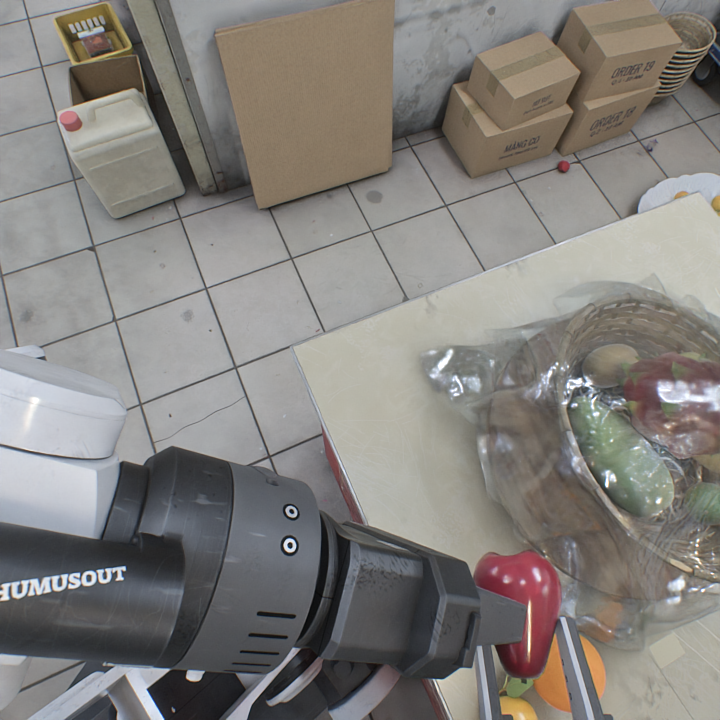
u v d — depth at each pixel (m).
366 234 1.683
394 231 1.696
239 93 1.314
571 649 0.279
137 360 1.470
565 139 1.819
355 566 0.208
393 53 1.492
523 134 1.682
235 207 1.686
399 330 0.659
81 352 1.466
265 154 1.498
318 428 1.436
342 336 0.651
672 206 0.769
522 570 0.297
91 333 1.489
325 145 1.565
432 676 0.218
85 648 0.135
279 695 0.679
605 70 1.568
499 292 0.691
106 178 1.468
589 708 0.254
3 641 0.125
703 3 1.888
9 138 1.725
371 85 1.464
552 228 1.748
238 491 0.198
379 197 1.742
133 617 0.140
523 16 1.576
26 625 0.127
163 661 0.178
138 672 0.513
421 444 0.607
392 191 1.756
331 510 1.357
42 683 1.165
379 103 1.525
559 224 1.756
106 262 1.578
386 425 0.612
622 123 1.853
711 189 1.840
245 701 0.569
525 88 1.525
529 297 0.691
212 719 0.576
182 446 1.390
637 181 1.855
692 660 0.541
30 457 0.156
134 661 0.144
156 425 1.405
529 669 0.281
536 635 0.286
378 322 0.661
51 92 1.812
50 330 1.483
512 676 0.286
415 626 0.217
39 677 1.169
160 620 0.143
